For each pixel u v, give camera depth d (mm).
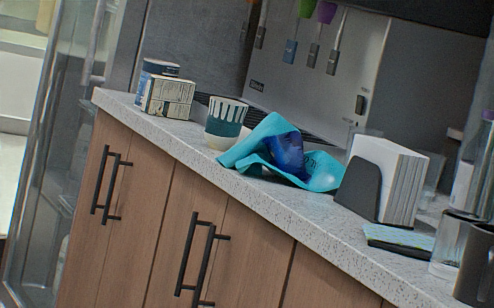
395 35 2633
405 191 2096
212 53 3260
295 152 2329
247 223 2235
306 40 2958
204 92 3184
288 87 3006
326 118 2807
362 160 2155
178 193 2556
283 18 3091
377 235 1912
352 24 2764
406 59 2655
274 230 2134
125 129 2917
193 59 3243
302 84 2941
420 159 2093
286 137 2327
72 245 3150
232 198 2311
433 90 2697
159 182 2664
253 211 2221
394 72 2651
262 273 2150
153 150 2727
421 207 2399
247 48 3295
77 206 3162
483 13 2705
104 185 2994
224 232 2320
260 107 3119
